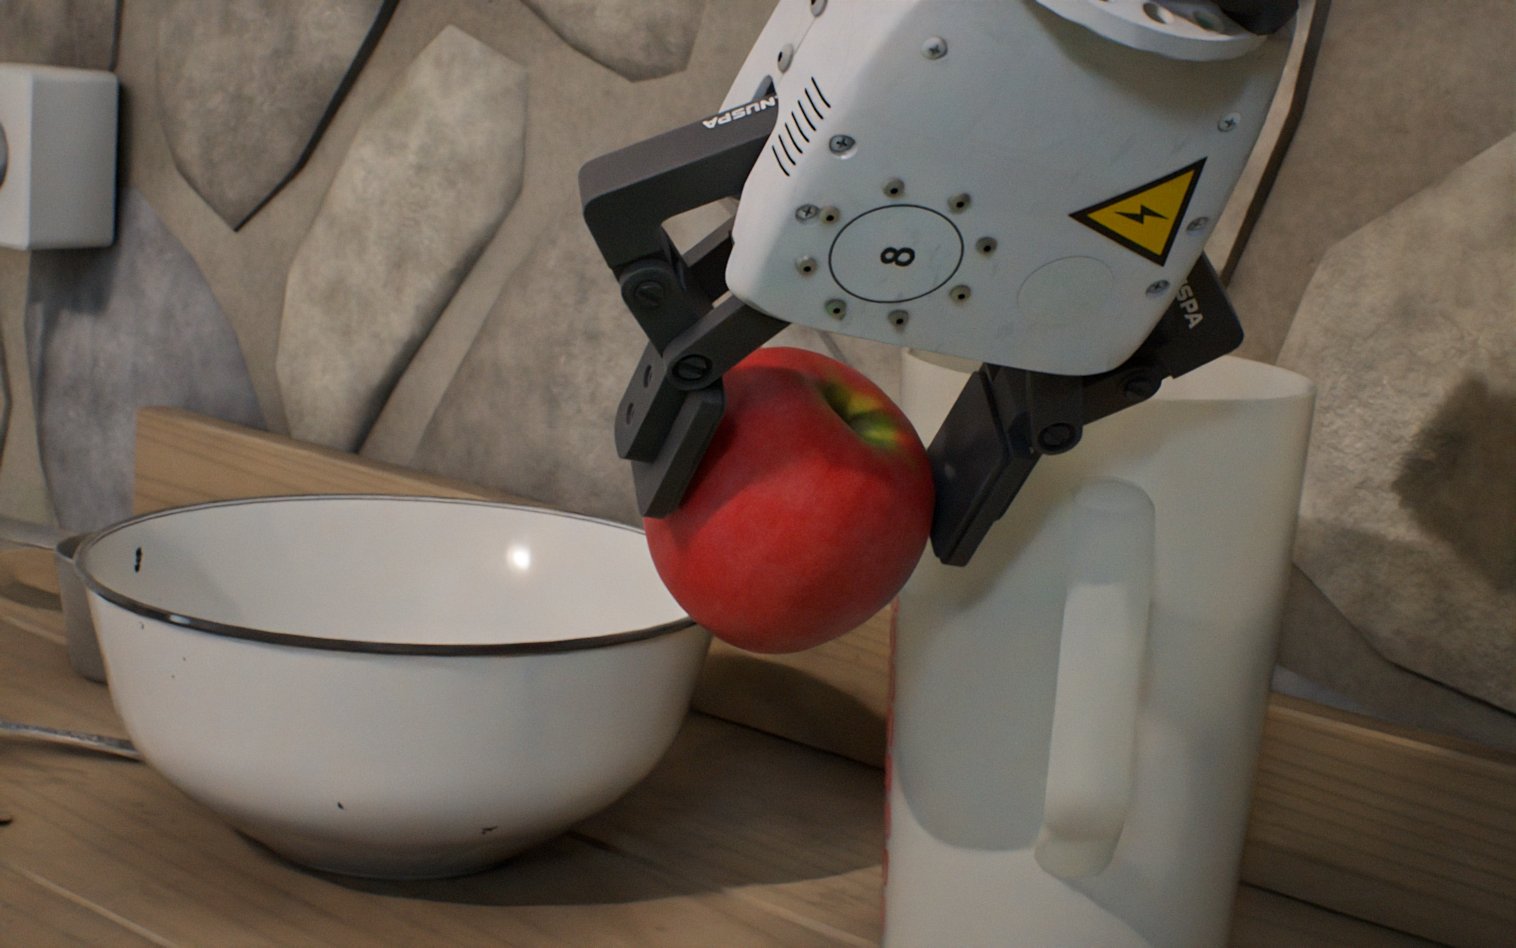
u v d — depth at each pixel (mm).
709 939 708
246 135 1124
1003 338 529
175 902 706
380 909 713
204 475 1126
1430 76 755
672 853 779
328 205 1091
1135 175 497
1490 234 742
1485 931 731
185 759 699
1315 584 792
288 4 1095
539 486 1023
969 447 583
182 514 812
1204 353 565
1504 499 742
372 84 1077
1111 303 525
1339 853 761
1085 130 486
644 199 507
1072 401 558
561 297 1001
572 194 1003
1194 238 517
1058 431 566
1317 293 786
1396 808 747
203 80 1145
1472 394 747
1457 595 754
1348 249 777
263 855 750
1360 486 774
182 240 1177
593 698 695
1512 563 741
